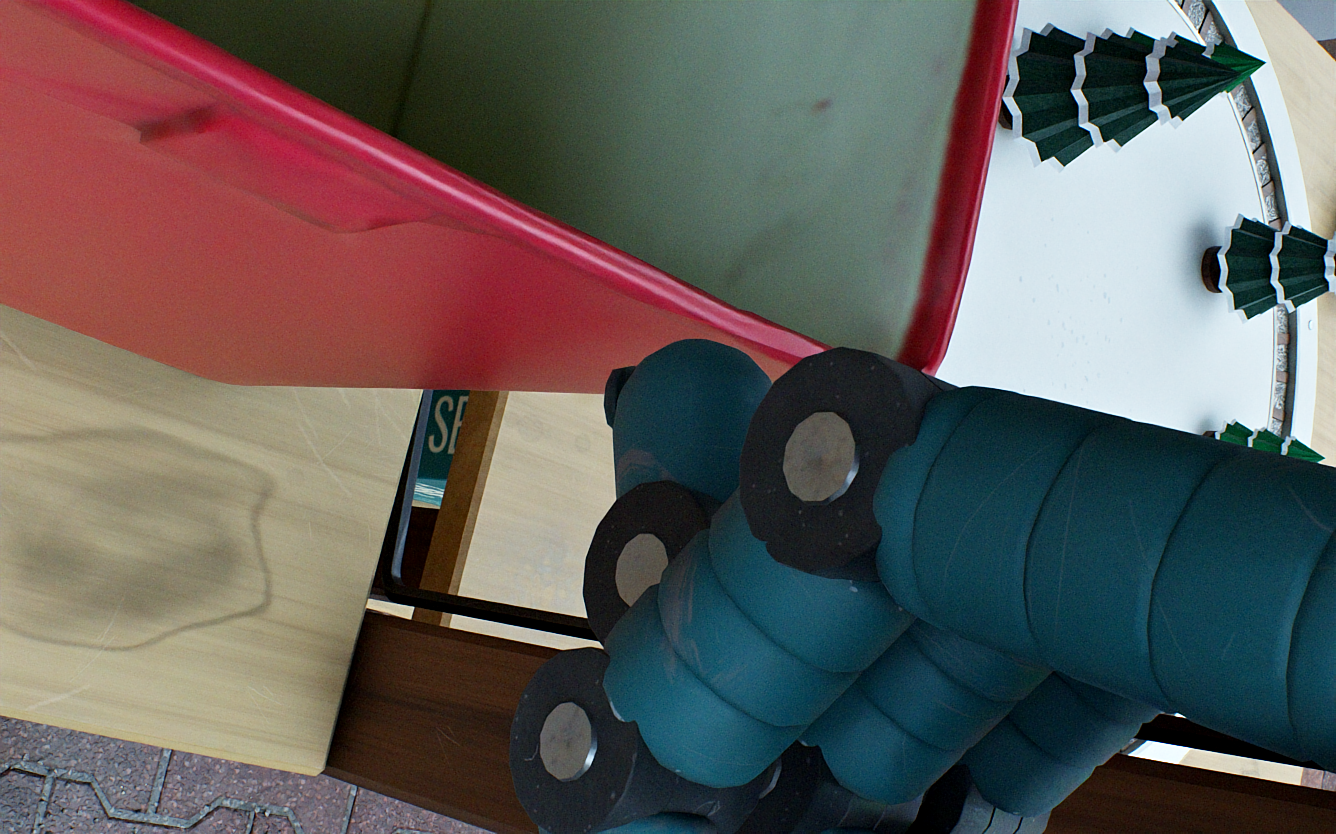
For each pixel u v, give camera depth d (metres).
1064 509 0.112
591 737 0.139
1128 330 1.067
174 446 0.537
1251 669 0.101
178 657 0.539
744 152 0.408
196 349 0.484
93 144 0.289
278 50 0.502
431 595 0.621
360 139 0.254
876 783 0.153
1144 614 0.107
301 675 0.571
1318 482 0.103
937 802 0.170
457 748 0.542
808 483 0.128
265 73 0.244
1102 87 0.897
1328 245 1.061
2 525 0.499
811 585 0.129
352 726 0.586
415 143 0.511
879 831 0.160
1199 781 0.364
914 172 0.368
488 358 0.393
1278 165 1.201
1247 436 1.112
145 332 0.476
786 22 0.412
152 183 0.305
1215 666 0.103
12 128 0.291
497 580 0.752
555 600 0.775
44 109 0.275
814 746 0.153
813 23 0.405
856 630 0.131
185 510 0.540
